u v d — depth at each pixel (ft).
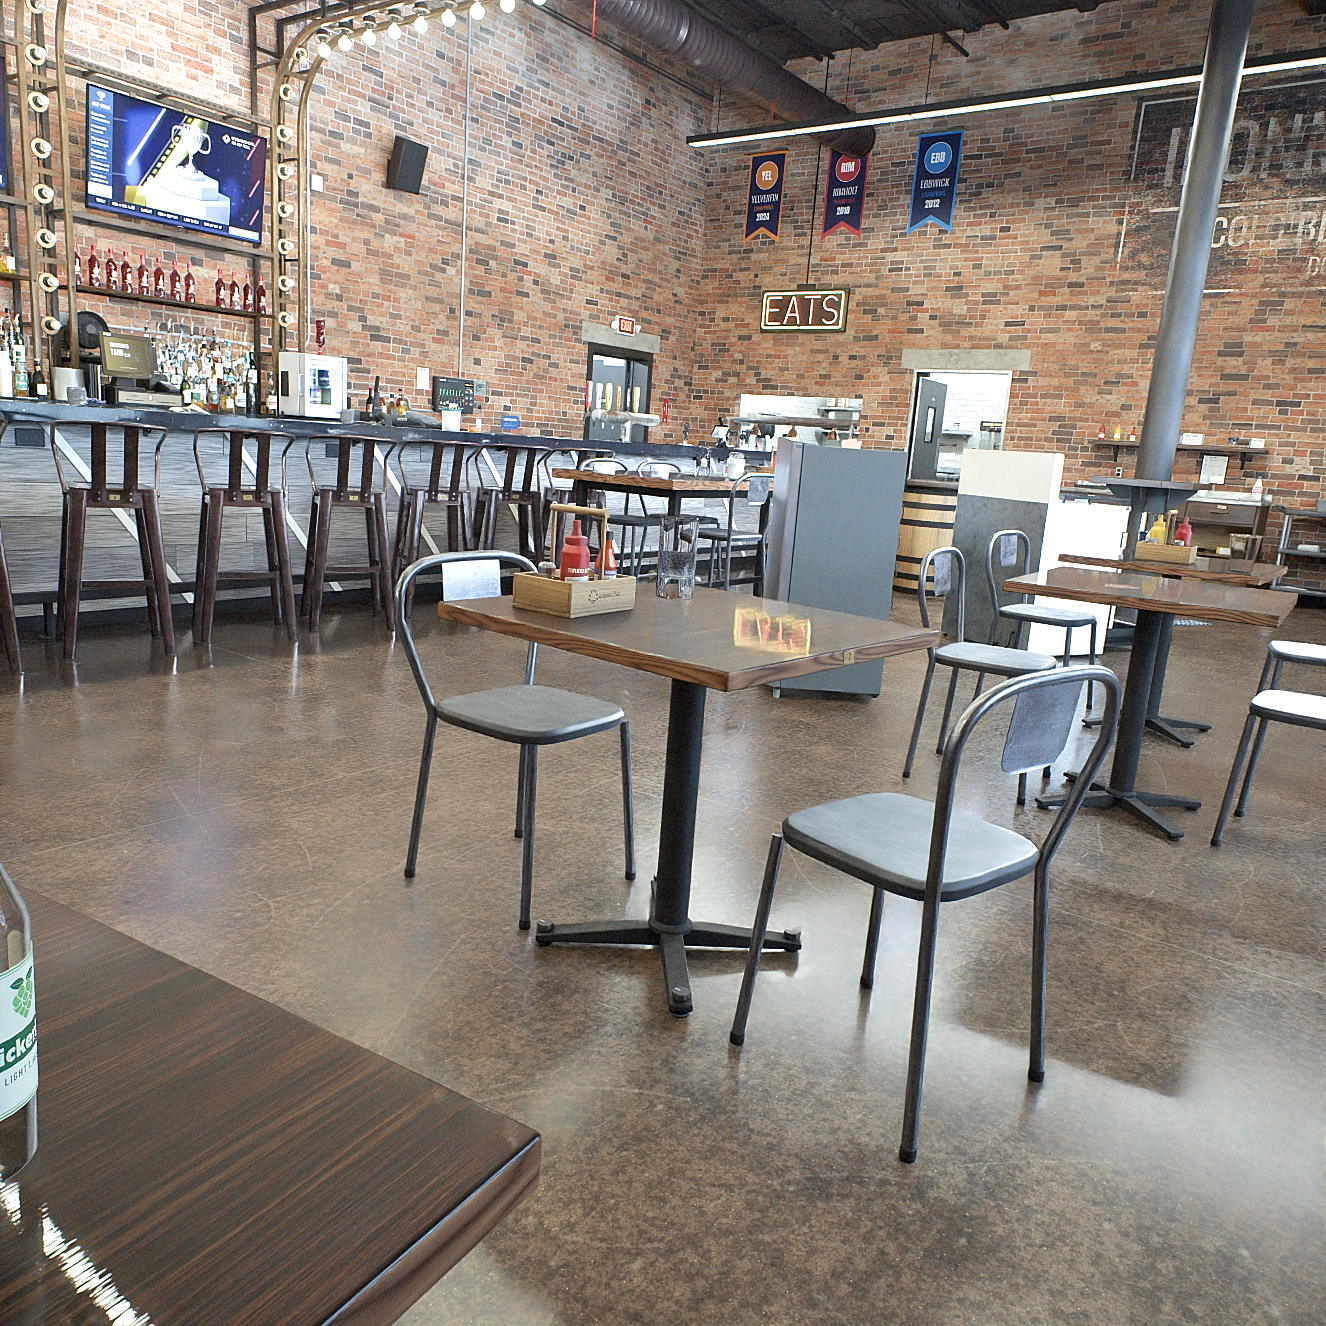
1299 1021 7.455
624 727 8.651
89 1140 1.746
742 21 38.001
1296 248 32.268
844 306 41.027
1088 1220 5.333
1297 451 32.845
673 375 44.709
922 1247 5.063
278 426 18.515
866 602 15.487
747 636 6.696
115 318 26.352
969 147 37.671
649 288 42.457
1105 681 5.831
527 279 37.092
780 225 42.442
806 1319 4.600
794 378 42.866
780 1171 5.509
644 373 43.350
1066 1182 5.598
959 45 36.461
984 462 21.175
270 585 18.158
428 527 22.628
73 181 25.092
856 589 15.446
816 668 6.286
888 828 6.397
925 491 27.877
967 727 5.053
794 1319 4.596
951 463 49.951
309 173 29.746
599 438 45.143
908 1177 5.538
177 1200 1.628
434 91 32.670
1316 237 31.944
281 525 16.957
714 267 44.502
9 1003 1.597
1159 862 10.266
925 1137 5.870
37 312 23.970
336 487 17.967
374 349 32.534
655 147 41.263
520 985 7.140
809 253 41.755
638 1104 5.968
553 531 7.314
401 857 9.080
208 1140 1.763
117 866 8.531
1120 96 34.635
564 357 39.253
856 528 15.266
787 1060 6.498
